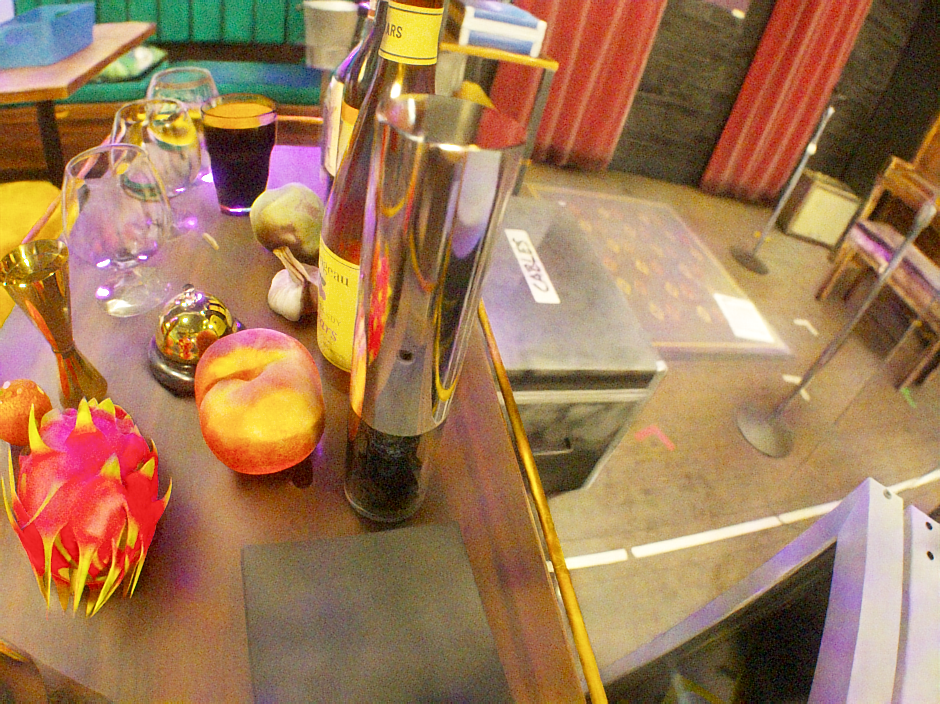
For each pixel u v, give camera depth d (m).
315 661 0.229
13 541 0.245
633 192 2.913
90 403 0.258
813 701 0.247
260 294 0.456
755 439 1.583
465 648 0.250
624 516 1.299
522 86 2.455
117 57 1.147
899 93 2.769
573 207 2.561
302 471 0.338
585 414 1.096
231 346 0.299
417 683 0.232
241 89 1.815
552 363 0.980
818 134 2.089
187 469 0.317
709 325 2.040
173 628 0.243
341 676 0.227
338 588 0.261
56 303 0.270
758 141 2.866
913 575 0.290
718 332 2.018
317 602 0.253
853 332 2.336
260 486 0.322
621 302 1.181
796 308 2.355
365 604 0.258
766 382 1.849
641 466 1.434
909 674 0.231
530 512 0.351
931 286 1.828
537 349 1.001
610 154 2.830
